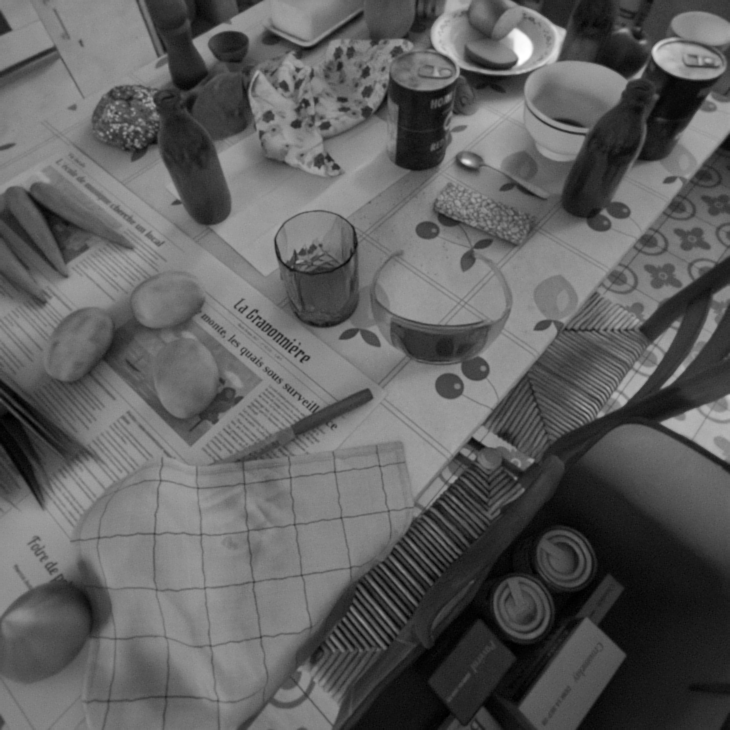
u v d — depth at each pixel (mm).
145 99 657
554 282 549
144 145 658
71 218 584
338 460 454
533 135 611
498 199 611
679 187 618
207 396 458
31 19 1434
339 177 632
